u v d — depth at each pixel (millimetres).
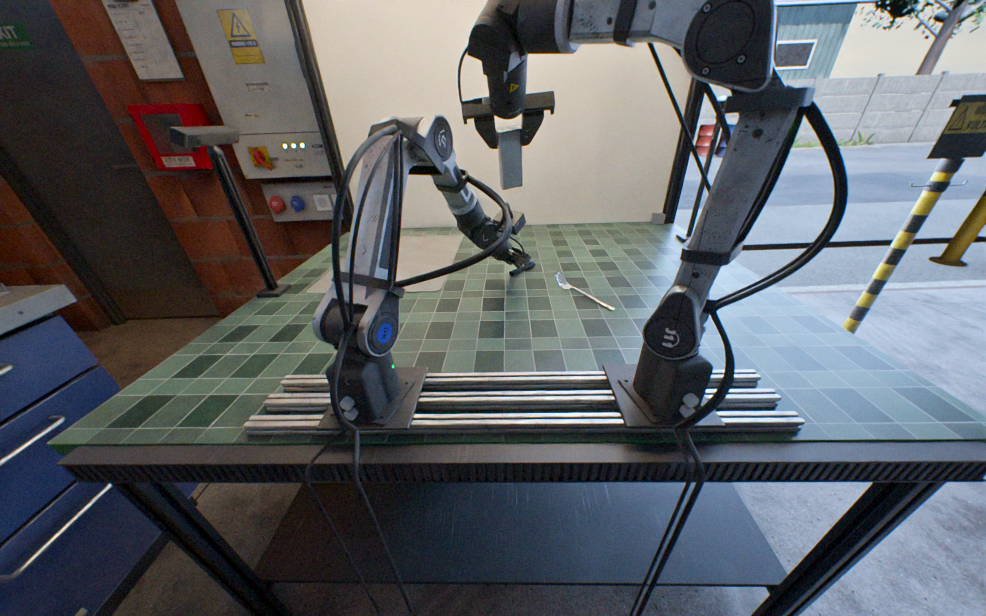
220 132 707
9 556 715
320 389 545
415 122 451
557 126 1188
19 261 2022
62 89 1705
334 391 368
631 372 524
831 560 637
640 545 849
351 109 1174
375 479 451
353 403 435
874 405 484
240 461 440
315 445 459
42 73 1670
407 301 815
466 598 952
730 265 941
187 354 651
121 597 969
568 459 427
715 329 666
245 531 1130
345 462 434
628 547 846
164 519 593
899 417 464
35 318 754
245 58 1414
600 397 488
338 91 1147
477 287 871
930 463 414
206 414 512
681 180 1236
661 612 911
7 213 1883
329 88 1143
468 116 526
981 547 1019
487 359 607
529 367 583
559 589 963
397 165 401
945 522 1083
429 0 1021
